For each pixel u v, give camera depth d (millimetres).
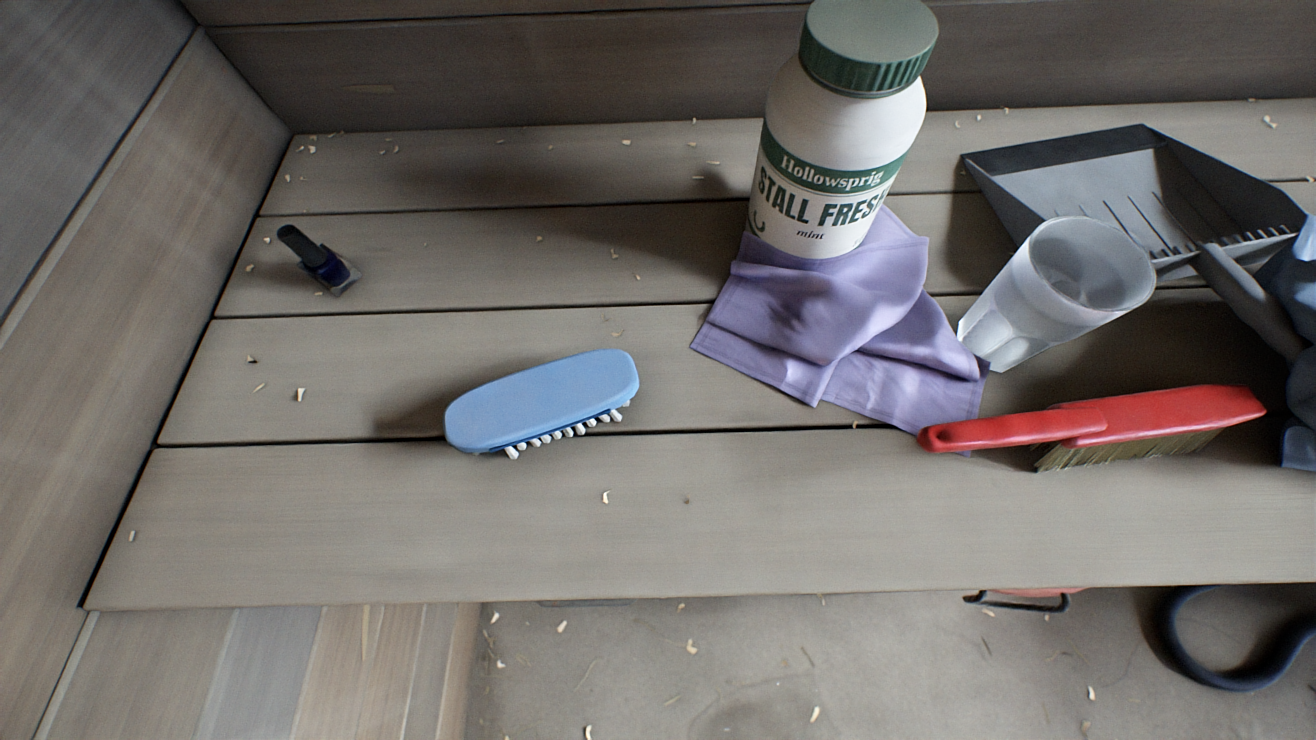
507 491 408
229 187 526
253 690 538
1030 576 371
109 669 404
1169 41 531
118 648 411
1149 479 400
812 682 1069
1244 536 379
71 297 386
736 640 1107
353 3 478
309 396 451
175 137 471
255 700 541
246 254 525
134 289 431
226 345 476
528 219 536
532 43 518
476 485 411
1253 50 542
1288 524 382
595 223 531
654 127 594
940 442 342
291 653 592
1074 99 593
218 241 512
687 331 470
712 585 374
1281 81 577
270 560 390
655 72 550
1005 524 387
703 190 548
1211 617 1103
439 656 946
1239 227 502
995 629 1103
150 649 435
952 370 432
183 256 475
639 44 521
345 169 576
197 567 389
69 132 389
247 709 530
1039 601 1125
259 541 396
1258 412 360
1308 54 548
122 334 421
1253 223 491
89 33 404
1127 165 542
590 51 527
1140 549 377
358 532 397
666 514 397
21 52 361
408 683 838
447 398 446
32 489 360
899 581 372
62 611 375
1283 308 399
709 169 562
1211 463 404
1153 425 356
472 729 1047
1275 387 431
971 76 563
